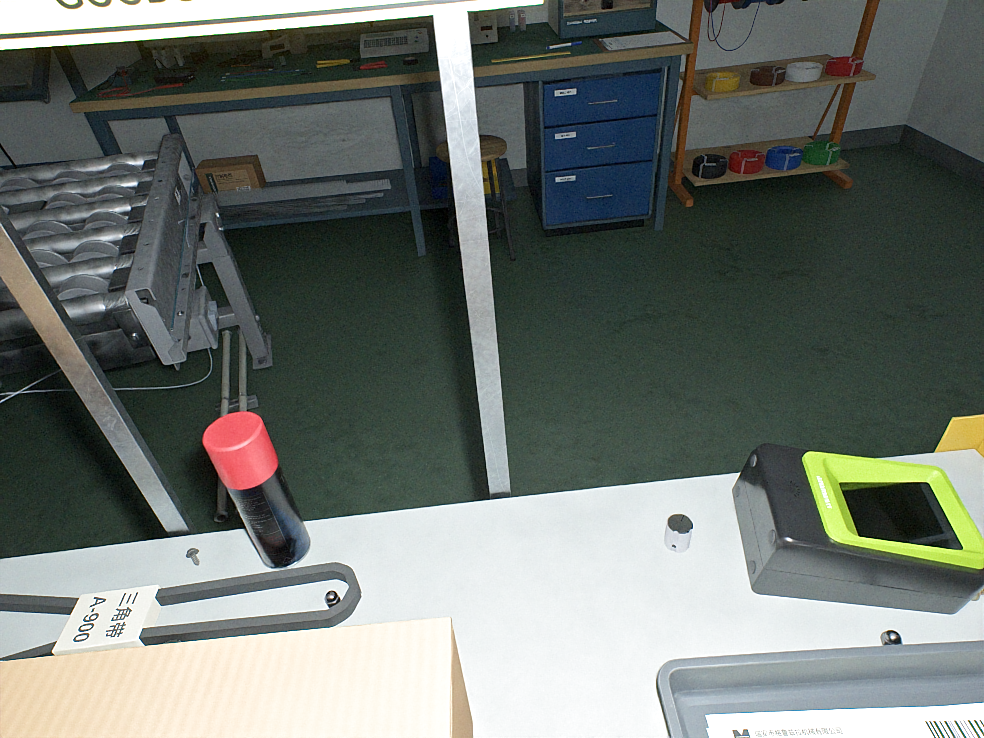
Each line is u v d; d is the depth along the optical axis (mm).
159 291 1500
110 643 485
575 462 1850
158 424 2135
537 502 579
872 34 3209
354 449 1965
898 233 2768
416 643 343
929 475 501
